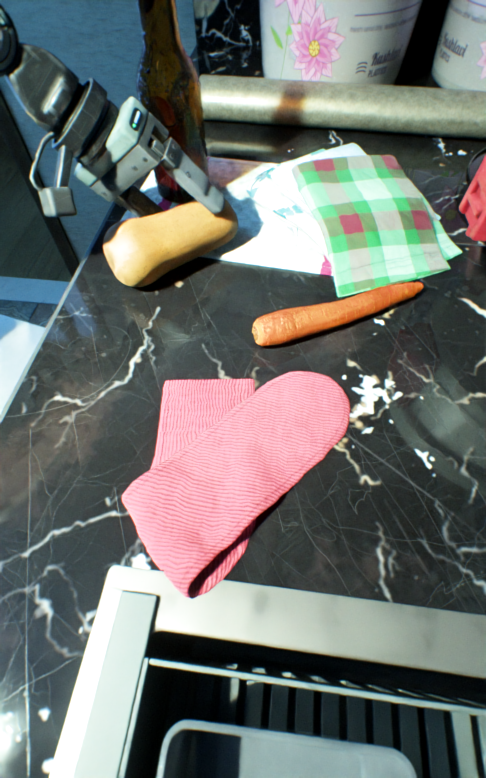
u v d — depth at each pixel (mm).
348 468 273
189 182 323
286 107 517
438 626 220
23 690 208
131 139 285
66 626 223
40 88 264
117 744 191
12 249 1612
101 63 794
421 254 382
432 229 392
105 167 313
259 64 672
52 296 1455
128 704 200
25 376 319
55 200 281
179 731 252
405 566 239
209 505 252
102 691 203
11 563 242
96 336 342
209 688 263
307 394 303
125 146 291
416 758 243
